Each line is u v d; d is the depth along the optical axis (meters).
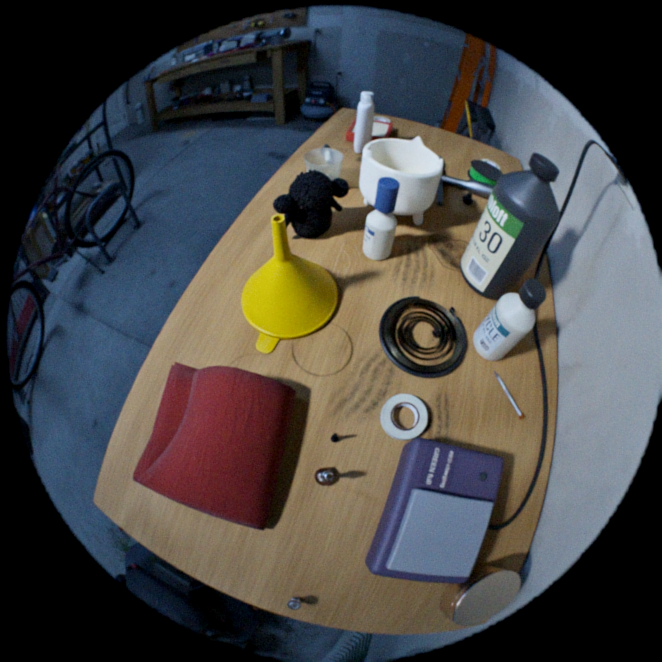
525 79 0.487
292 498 0.268
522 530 0.244
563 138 0.363
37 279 1.324
